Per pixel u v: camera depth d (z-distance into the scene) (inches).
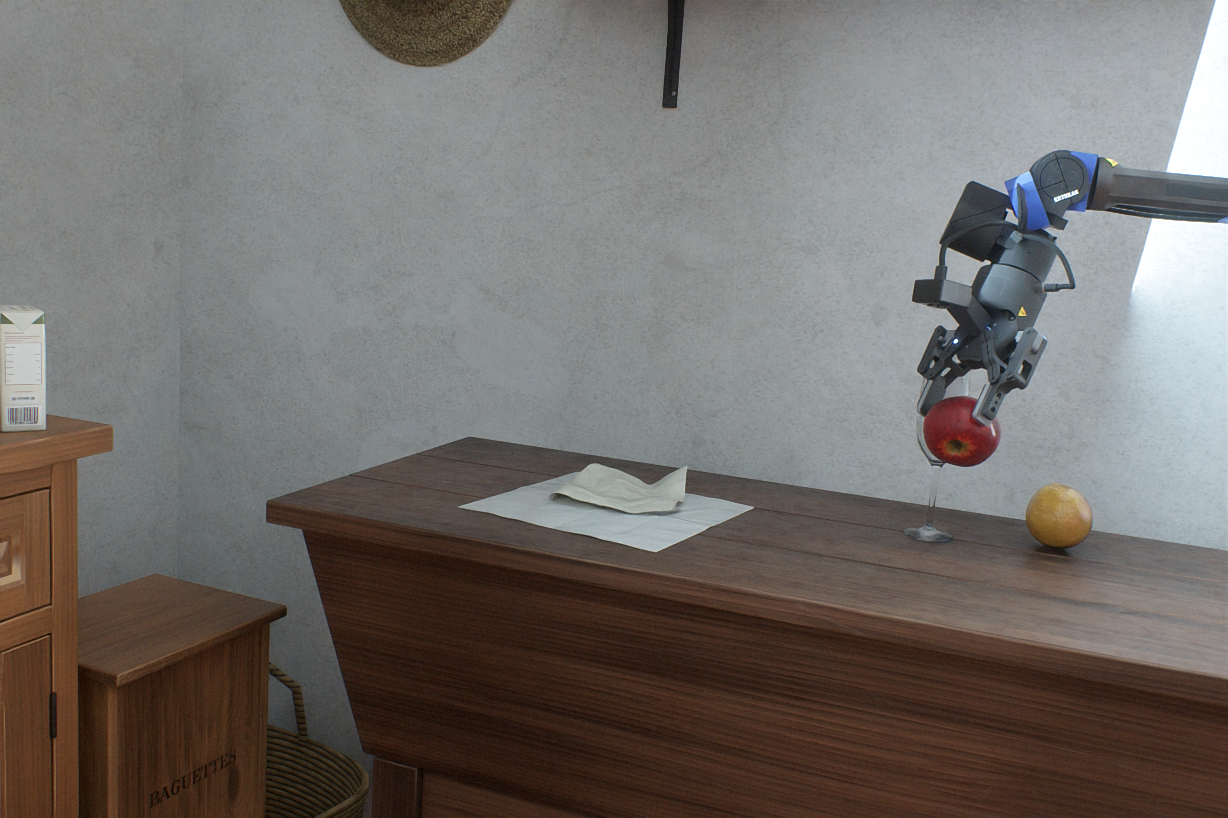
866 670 47.43
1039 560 54.58
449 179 75.37
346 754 84.05
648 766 53.02
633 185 71.01
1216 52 59.16
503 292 75.02
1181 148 60.26
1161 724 43.63
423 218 76.40
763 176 68.13
